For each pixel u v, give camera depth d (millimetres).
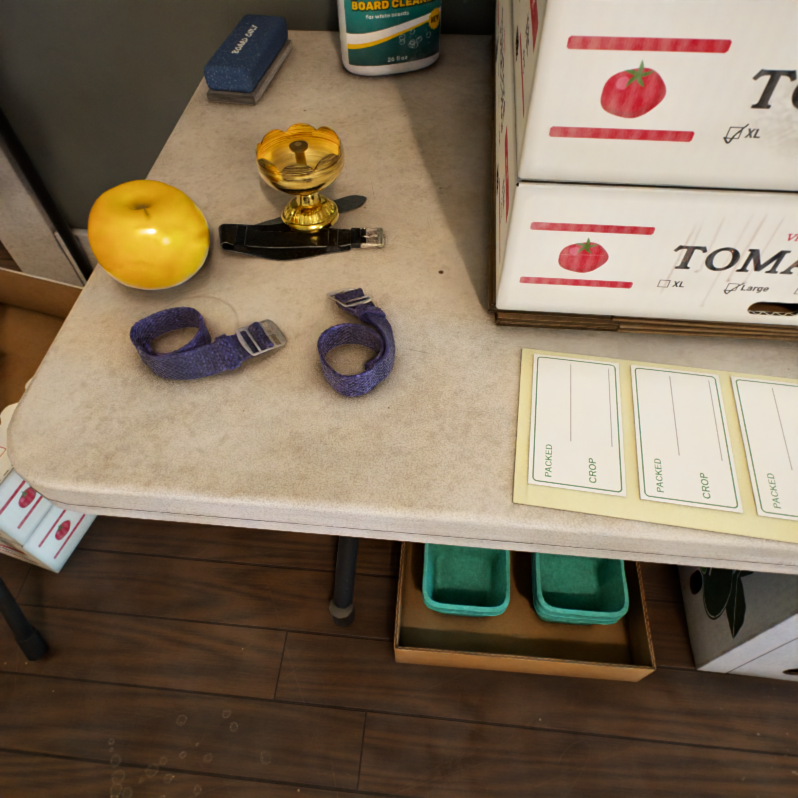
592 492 348
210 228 495
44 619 795
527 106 295
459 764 690
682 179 311
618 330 418
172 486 357
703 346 412
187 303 445
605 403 383
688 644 762
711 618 709
